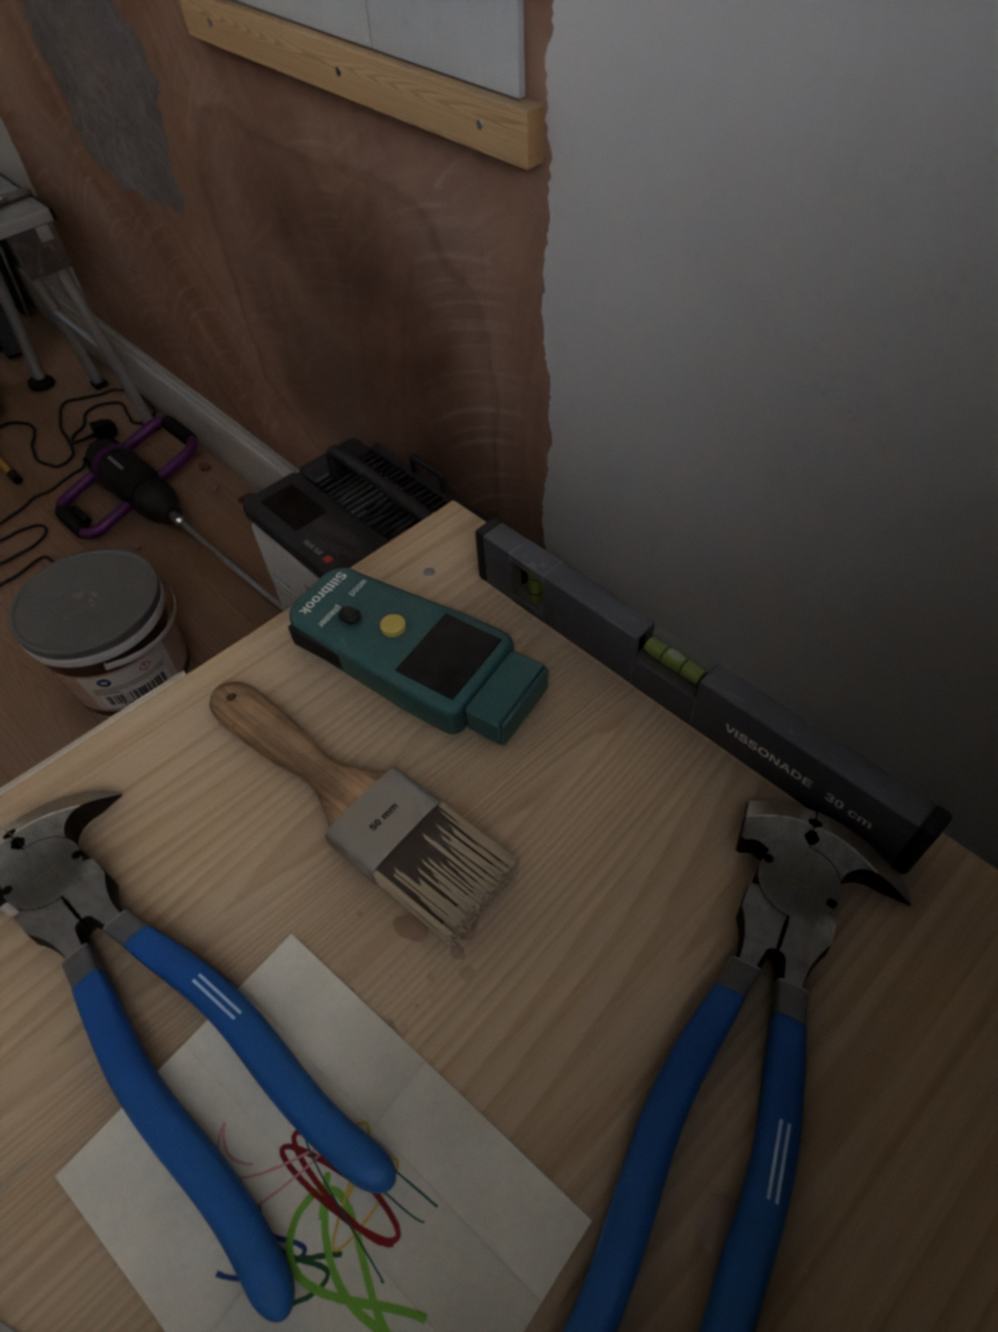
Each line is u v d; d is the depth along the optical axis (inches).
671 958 14.90
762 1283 11.60
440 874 15.43
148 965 14.67
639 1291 12.05
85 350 78.66
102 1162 13.31
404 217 36.01
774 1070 13.19
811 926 14.52
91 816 17.06
